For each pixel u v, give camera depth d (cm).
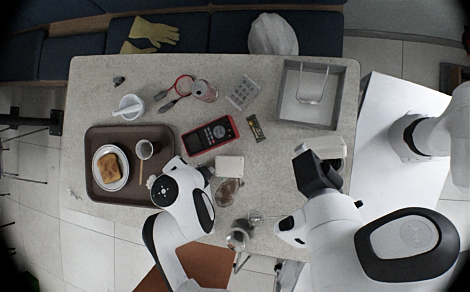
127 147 88.3
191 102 82.9
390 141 76.1
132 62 88.1
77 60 94.4
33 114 197.3
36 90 196.5
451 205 126.2
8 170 208.1
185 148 78.5
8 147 207.6
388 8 103.1
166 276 48.9
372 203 78.2
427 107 74.0
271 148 76.9
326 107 72.5
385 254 21.4
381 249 22.0
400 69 133.1
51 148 191.7
